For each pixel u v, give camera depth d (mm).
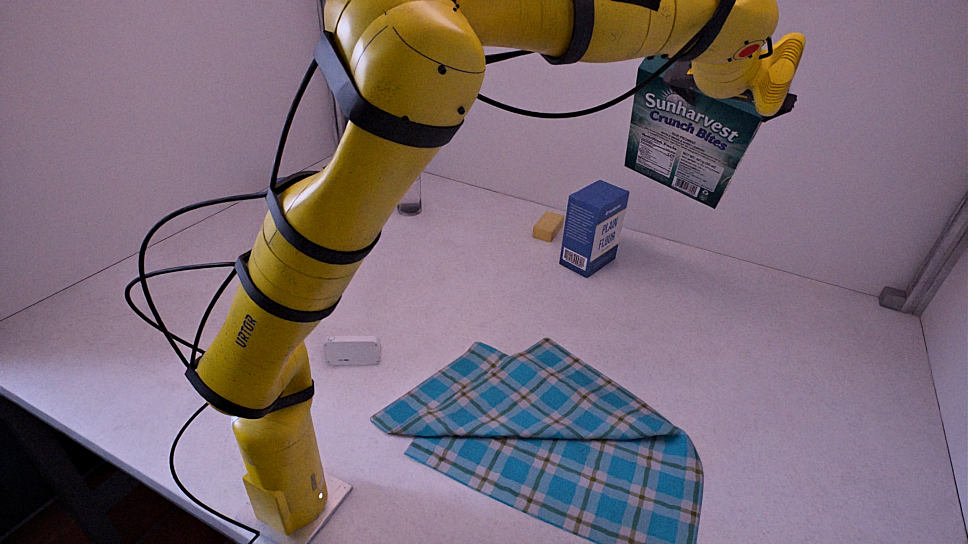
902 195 1180
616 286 1292
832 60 1117
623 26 429
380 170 396
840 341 1170
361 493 829
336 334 1111
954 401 985
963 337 1029
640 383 1041
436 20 334
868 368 1106
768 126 1230
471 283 1274
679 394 1023
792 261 1357
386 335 1116
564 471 874
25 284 1118
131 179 1244
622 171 1441
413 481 849
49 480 1258
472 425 919
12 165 1038
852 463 918
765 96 628
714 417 983
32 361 1015
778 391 1042
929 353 1144
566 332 1150
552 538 786
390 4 340
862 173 1193
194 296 1188
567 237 1302
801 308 1257
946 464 927
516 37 436
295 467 704
